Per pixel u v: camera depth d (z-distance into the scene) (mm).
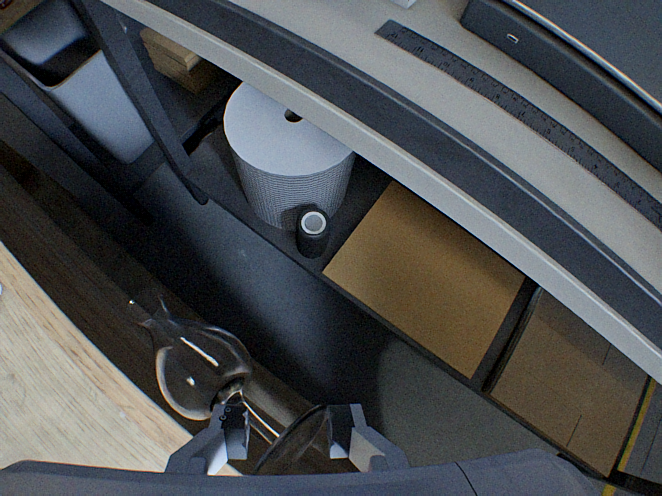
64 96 614
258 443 262
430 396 1051
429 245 927
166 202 1158
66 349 195
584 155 260
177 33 281
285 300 1100
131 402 191
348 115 249
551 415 799
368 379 1052
